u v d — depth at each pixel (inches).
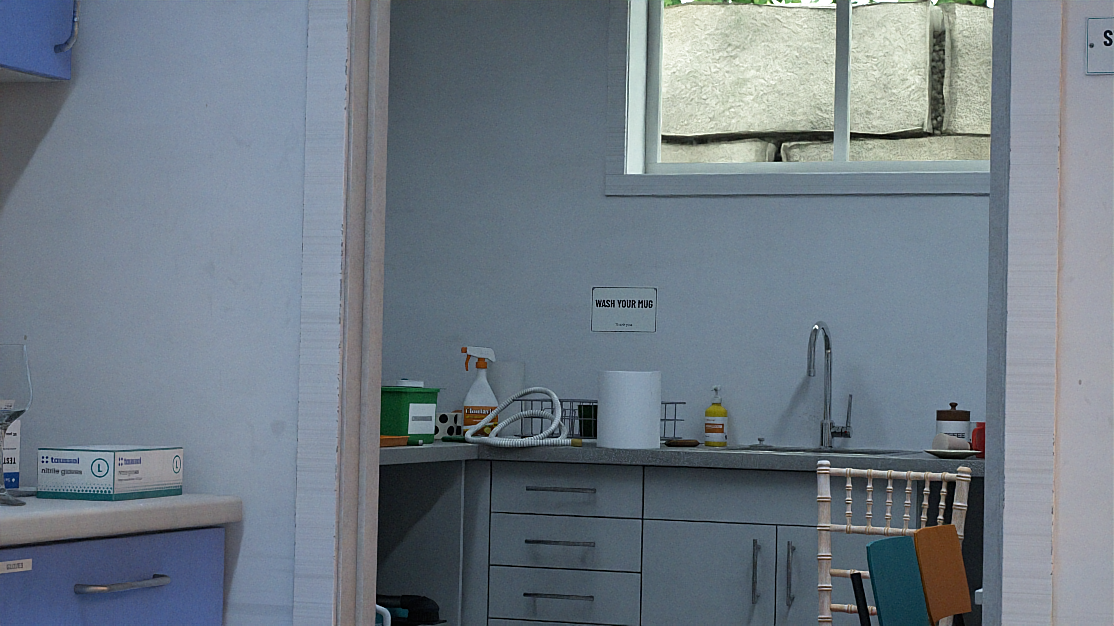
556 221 291.92
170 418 143.14
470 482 269.63
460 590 267.39
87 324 145.28
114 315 144.67
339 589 139.02
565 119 291.96
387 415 263.50
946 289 275.44
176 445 142.95
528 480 267.27
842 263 279.68
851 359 278.94
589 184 290.63
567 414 290.62
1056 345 125.17
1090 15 125.48
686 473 261.07
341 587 139.03
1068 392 125.23
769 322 282.43
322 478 139.10
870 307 278.38
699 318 285.36
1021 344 125.67
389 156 299.76
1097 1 125.38
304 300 139.87
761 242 283.08
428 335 297.17
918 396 276.14
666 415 286.36
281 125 141.27
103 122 145.36
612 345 288.96
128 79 144.87
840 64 287.02
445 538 267.83
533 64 293.61
